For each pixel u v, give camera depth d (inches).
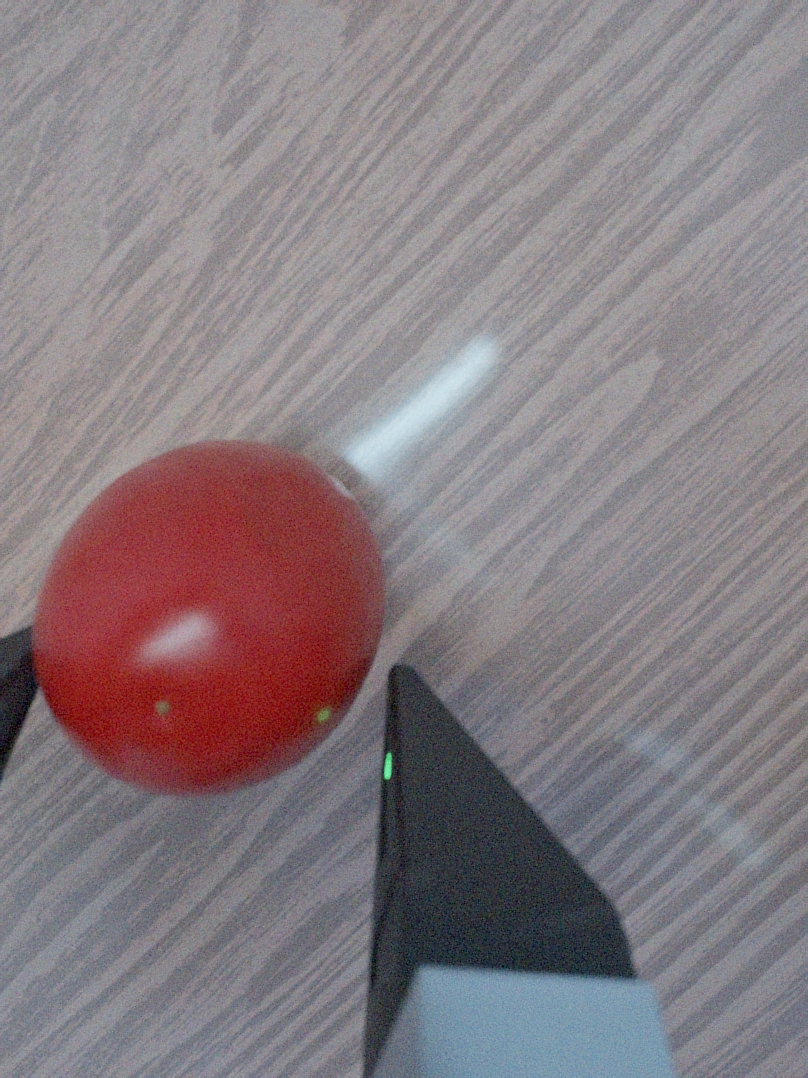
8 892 7.10
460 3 6.06
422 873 3.13
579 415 6.49
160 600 3.38
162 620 3.37
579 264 6.32
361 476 6.57
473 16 6.07
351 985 7.21
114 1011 7.26
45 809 6.99
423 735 4.13
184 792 3.75
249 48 6.11
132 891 7.09
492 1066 2.22
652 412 6.48
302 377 6.46
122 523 3.68
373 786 6.95
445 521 6.62
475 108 6.17
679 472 6.55
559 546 6.64
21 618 6.75
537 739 6.88
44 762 6.93
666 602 6.70
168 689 3.41
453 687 6.82
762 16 6.06
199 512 3.68
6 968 7.21
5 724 4.08
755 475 6.55
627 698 6.82
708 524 6.61
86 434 6.53
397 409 6.49
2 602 6.73
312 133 6.20
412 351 6.43
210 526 3.62
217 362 6.45
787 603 6.70
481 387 6.46
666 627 6.73
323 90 6.15
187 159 6.23
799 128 6.17
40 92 6.17
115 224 6.30
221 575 3.48
